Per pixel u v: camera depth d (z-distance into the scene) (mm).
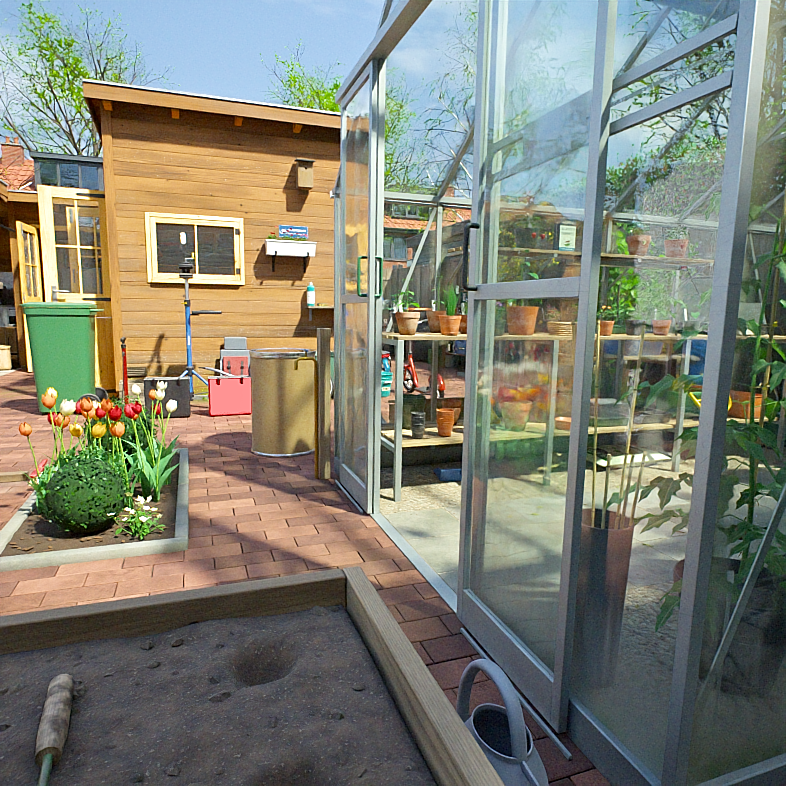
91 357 4825
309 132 5623
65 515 2086
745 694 1353
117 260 5210
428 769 644
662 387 1411
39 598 1765
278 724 688
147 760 631
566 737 1222
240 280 5604
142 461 2637
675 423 3329
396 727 695
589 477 3167
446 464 3391
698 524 891
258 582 967
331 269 5902
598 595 1335
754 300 4270
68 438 3905
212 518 2467
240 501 2688
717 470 876
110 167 5079
